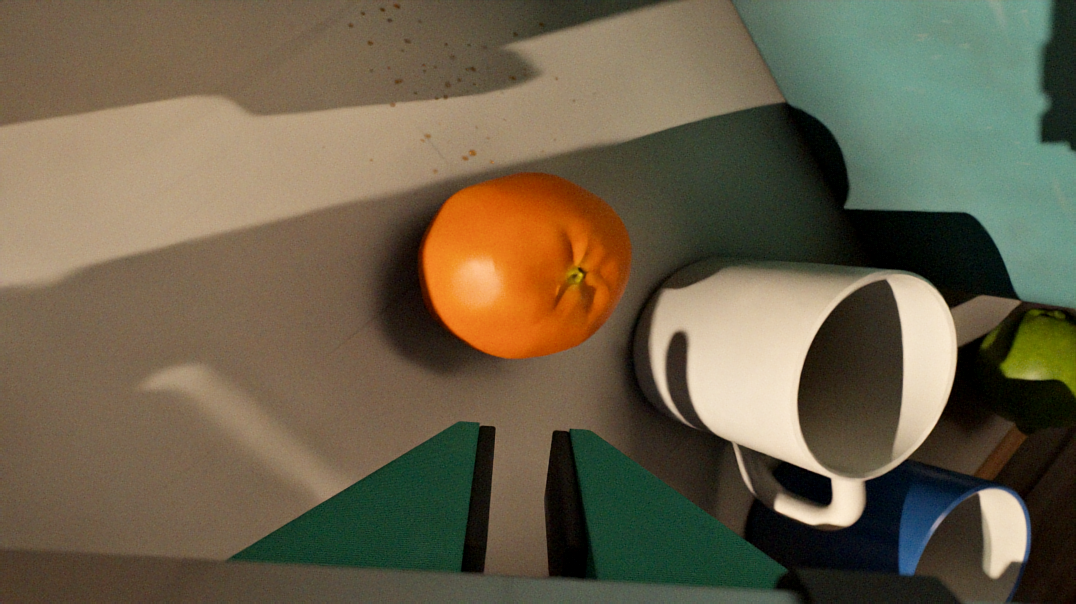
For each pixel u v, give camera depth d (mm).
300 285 257
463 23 269
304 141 249
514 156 287
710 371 293
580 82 295
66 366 227
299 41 243
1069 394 410
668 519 86
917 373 318
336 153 255
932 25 273
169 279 237
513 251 236
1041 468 1663
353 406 273
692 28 317
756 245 356
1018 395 420
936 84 291
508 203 240
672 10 311
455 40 268
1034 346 416
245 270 247
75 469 233
